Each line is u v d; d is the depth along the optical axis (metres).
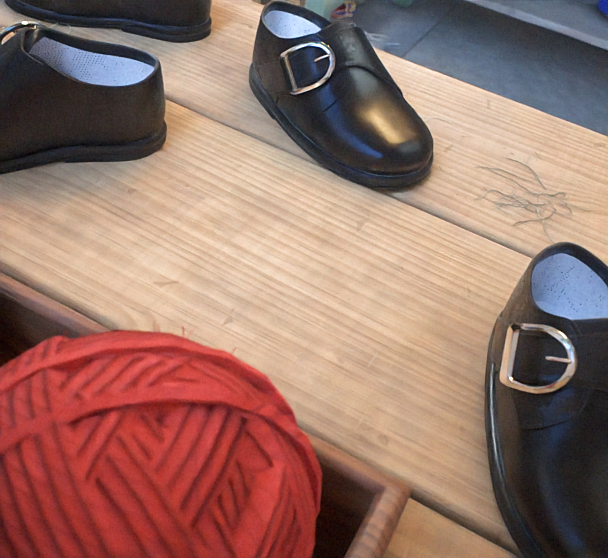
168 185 0.397
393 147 0.409
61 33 0.396
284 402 0.218
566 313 0.352
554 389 0.276
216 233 0.375
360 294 0.359
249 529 0.180
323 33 0.423
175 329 0.328
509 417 0.293
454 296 0.366
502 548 0.278
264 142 0.437
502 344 0.309
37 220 0.365
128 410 0.175
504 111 0.499
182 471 0.173
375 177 0.412
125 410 0.175
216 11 0.545
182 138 0.428
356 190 0.416
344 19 2.328
